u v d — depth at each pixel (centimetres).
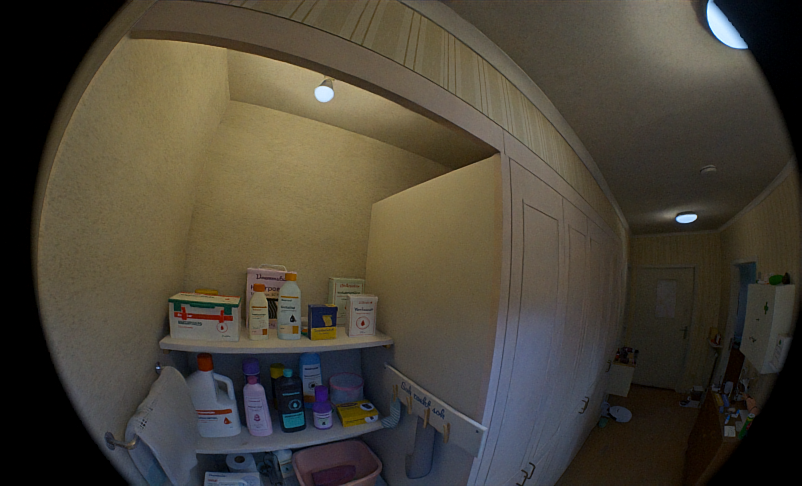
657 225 205.9
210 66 38.2
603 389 162.0
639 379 231.0
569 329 73.4
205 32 14.7
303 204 87.0
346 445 80.1
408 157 119.7
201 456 37.7
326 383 85.8
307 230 87.7
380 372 81.5
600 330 115.3
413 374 65.1
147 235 32.4
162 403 21.0
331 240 93.5
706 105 36.3
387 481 67.6
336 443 78.0
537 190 59.1
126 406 14.5
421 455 49.4
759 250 67.9
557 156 73.7
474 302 51.3
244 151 72.4
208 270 63.7
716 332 142.6
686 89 36.1
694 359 166.4
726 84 22.4
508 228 48.3
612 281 141.8
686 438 83.6
